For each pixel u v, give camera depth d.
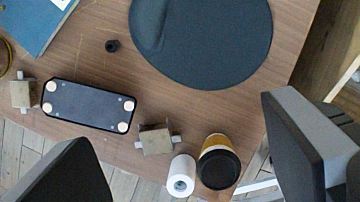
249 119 0.518
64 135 0.556
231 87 0.505
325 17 0.743
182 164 0.505
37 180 0.050
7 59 0.509
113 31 0.493
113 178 1.607
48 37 0.479
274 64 0.487
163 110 0.525
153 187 1.603
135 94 0.521
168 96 0.518
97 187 0.072
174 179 0.477
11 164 1.654
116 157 0.559
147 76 0.511
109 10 0.484
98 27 0.493
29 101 0.511
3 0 0.465
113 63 0.509
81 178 0.065
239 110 0.515
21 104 0.513
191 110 0.521
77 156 0.066
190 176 0.480
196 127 0.529
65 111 0.477
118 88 0.521
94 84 0.522
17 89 0.506
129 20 0.480
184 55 0.490
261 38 0.472
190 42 0.484
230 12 0.465
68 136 0.556
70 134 0.554
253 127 0.521
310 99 0.693
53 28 0.474
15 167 1.657
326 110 0.054
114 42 0.466
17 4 0.466
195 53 0.488
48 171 0.053
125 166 0.563
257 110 0.512
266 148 1.488
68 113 0.479
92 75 0.518
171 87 0.513
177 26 0.478
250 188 1.330
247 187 1.330
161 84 0.513
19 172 1.664
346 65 0.562
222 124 0.524
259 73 0.494
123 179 1.603
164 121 0.531
